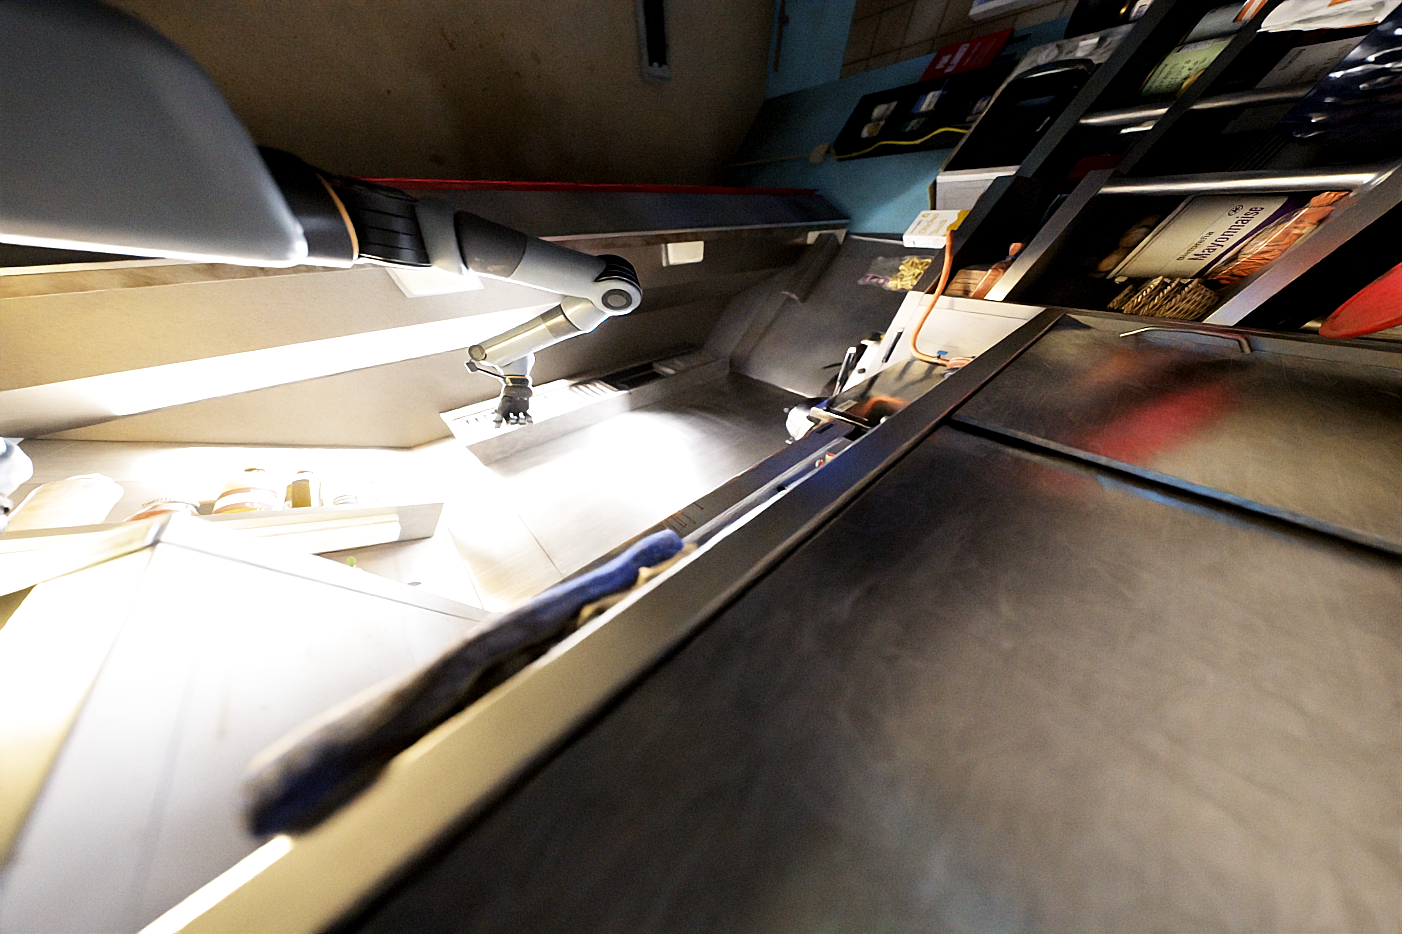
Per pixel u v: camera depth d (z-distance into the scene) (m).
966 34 1.317
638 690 0.193
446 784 0.135
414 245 0.386
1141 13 0.860
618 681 0.163
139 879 0.133
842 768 0.164
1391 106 0.483
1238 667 0.196
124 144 0.202
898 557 0.263
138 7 0.823
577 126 1.484
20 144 0.185
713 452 1.302
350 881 0.115
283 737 0.207
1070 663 0.199
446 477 1.218
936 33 1.365
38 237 0.209
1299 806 0.150
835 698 0.188
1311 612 0.221
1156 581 0.241
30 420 0.722
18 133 0.183
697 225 1.061
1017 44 1.232
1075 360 0.542
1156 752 0.166
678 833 0.148
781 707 0.185
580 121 1.480
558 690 0.160
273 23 0.935
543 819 0.153
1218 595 0.232
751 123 1.963
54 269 0.465
